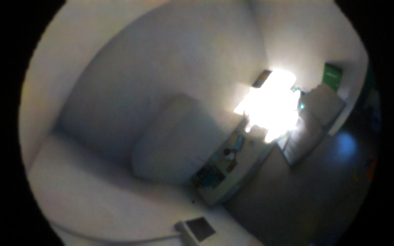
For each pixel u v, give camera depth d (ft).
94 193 1.338
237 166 4.845
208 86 3.769
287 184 4.878
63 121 1.354
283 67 4.688
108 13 0.614
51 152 0.712
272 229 3.588
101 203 1.303
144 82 2.536
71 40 0.373
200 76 3.410
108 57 1.682
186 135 2.779
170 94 3.123
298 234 2.220
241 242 2.911
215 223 3.731
